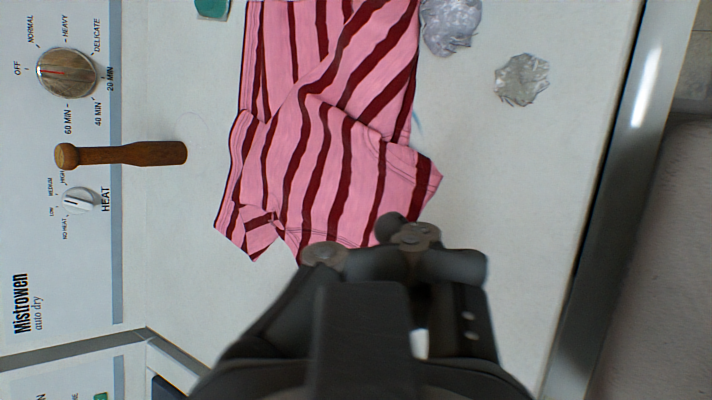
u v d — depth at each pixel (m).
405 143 0.351
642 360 0.234
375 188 0.370
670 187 0.227
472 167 0.325
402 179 0.354
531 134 0.299
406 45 0.318
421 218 0.355
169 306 0.587
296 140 0.408
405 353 0.053
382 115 0.341
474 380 0.075
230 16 0.449
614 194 0.384
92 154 0.428
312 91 0.381
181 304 0.570
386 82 0.334
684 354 0.218
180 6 0.493
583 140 0.281
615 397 0.249
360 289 0.065
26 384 0.552
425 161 0.339
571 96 0.282
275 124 0.411
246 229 0.470
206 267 0.528
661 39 0.350
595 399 0.271
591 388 0.307
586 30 0.272
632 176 0.374
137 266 0.602
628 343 0.243
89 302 0.575
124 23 0.517
